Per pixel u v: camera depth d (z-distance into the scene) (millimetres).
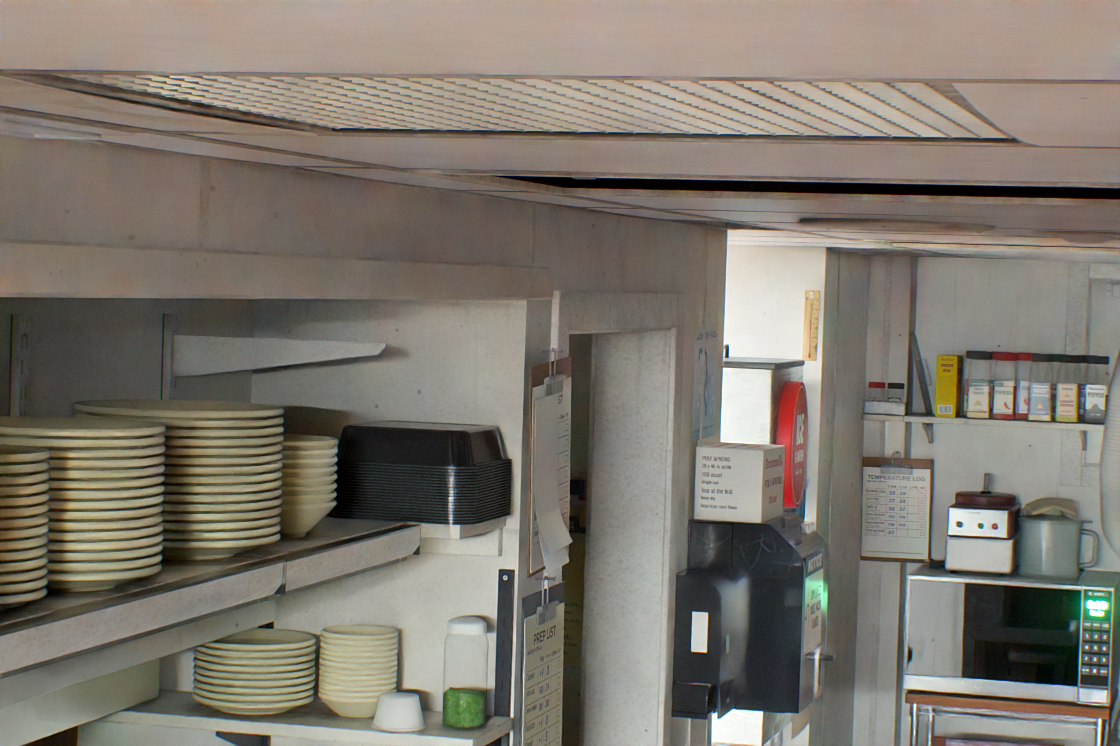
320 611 3907
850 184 2937
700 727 5123
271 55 1355
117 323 3463
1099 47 1163
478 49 1267
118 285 2438
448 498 3601
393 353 3864
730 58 1278
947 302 8024
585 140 2112
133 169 2481
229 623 3741
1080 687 7453
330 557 3264
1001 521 7598
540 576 3940
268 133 2118
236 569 2986
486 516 3681
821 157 2169
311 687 3798
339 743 3904
